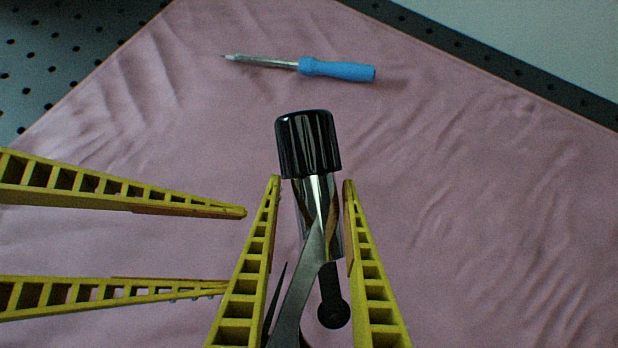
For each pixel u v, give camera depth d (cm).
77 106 50.4
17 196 13.8
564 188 45.0
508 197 44.5
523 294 40.0
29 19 57.0
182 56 53.7
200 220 43.7
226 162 46.7
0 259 42.0
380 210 44.0
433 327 38.8
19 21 56.9
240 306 11.7
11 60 53.8
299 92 51.0
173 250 42.3
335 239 16.0
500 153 46.9
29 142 48.1
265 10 57.3
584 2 42.2
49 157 47.2
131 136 48.4
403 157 46.8
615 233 42.7
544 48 49.5
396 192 44.9
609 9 41.3
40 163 14.0
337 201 16.4
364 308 11.6
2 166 13.4
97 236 43.0
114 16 57.1
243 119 49.3
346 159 46.8
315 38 54.9
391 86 51.3
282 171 16.3
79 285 12.8
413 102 50.2
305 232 16.1
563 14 44.6
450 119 49.0
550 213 43.7
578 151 47.0
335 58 53.4
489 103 50.0
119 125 49.1
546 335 38.4
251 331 10.6
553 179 45.4
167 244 42.5
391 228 43.1
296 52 53.9
